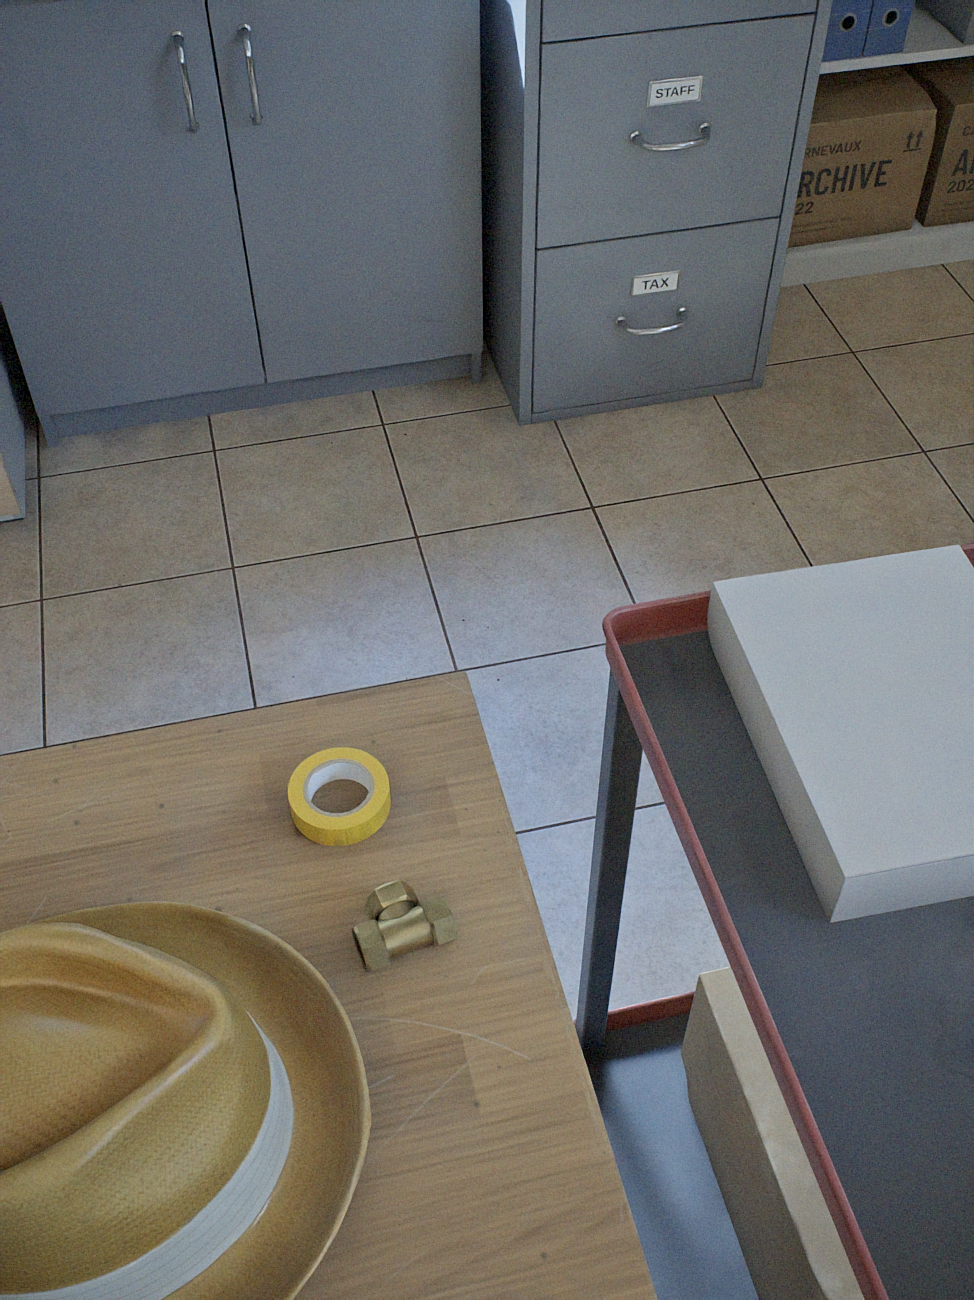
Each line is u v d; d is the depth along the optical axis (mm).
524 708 1930
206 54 1887
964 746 807
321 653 2004
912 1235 664
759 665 851
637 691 903
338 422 2374
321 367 2318
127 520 2205
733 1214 1245
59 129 1915
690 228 2152
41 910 771
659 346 2306
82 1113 590
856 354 2501
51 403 2243
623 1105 1337
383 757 844
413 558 2140
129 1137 575
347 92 1974
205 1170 607
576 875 1740
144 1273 607
